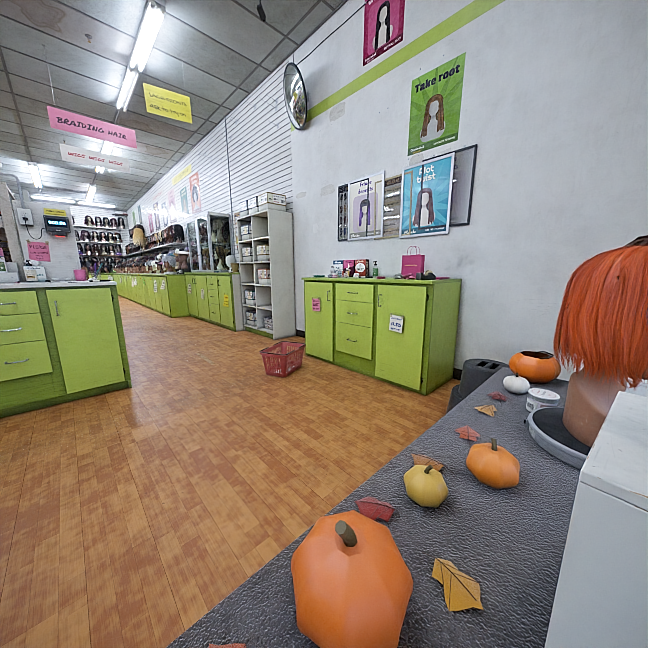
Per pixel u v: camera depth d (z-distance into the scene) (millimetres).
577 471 654
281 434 1659
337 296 2677
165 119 4871
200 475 1330
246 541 1004
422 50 2296
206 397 2151
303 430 1699
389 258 2808
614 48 1554
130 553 964
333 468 1371
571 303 676
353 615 306
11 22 2969
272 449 1520
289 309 4024
